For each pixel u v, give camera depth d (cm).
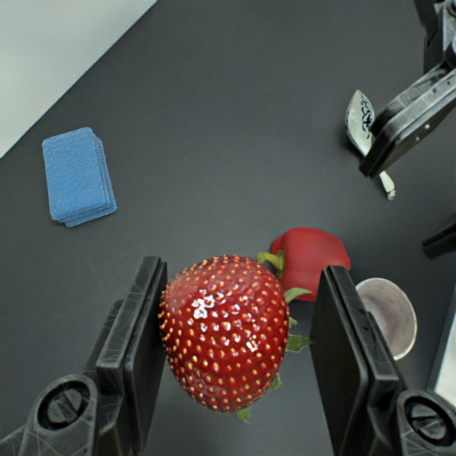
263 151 45.9
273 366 8.3
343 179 45.3
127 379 6.7
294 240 34.3
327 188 44.6
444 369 35.4
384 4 59.3
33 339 35.2
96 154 41.8
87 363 7.4
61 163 40.3
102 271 38.3
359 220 43.2
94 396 6.1
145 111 46.9
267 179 44.4
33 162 42.7
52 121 45.2
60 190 39.0
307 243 34.0
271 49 53.1
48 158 40.4
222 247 40.5
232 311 7.9
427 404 6.4
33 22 37.9
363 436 6.9
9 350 34.6
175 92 48.5
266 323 8.2
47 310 36.3
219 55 51.8
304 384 35.6
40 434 5.5
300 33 55.0
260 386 8.2
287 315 9.0
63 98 46.7
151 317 8.2
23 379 33.8
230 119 47.5
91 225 40.2
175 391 34.4
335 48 54.3
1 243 38.6
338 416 7.9
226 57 51.8
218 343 7.7
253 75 50.8
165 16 54.1
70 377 6.4
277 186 44.1
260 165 45.1
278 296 8.9
